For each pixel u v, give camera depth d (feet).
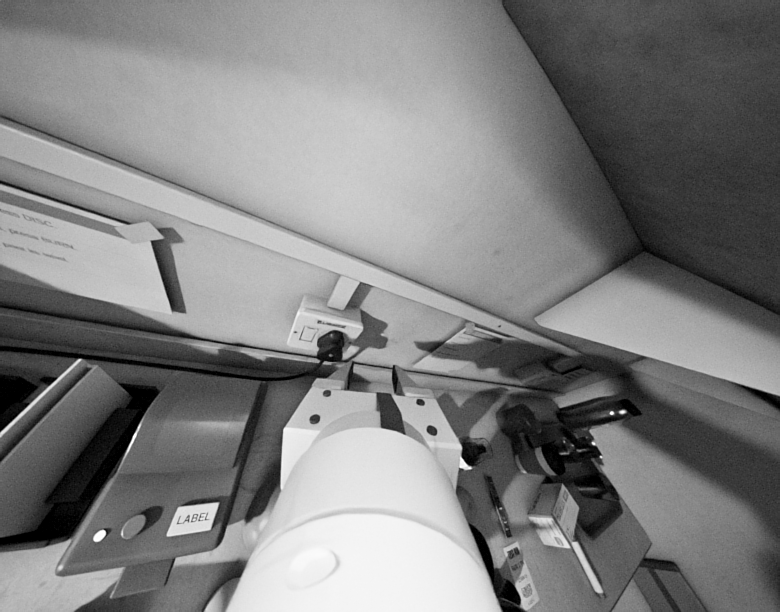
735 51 0.191
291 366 1.205
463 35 0.353
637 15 0.221
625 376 2.493
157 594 0.575
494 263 0.805
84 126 0.383
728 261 0.493
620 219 0.699
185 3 0.294
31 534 0.524
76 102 0.356
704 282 0.653
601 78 0.321
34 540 0.482
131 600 0.547
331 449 0.211
